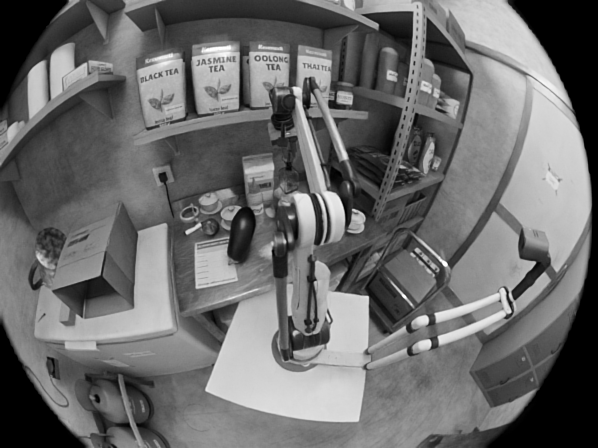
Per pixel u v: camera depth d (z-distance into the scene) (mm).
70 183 460
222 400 760
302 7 360
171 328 444
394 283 1053
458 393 553
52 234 324
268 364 434
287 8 374
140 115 530
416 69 430
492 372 420
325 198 228
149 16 221
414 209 1293
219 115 477
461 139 966
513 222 644
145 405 496
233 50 415
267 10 391
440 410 507
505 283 701
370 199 946
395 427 534
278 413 316
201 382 834
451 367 778
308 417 306
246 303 586
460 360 792
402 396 726
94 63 198
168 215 860
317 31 596
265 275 618
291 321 326
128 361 494
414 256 1282
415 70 436
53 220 449
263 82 507
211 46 385
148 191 734
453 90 852
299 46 489
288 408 329
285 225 199
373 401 748
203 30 433
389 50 533
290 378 403
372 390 817
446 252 1325
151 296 501
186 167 770
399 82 664
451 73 788
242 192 967
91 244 389
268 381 393
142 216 783
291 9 382
